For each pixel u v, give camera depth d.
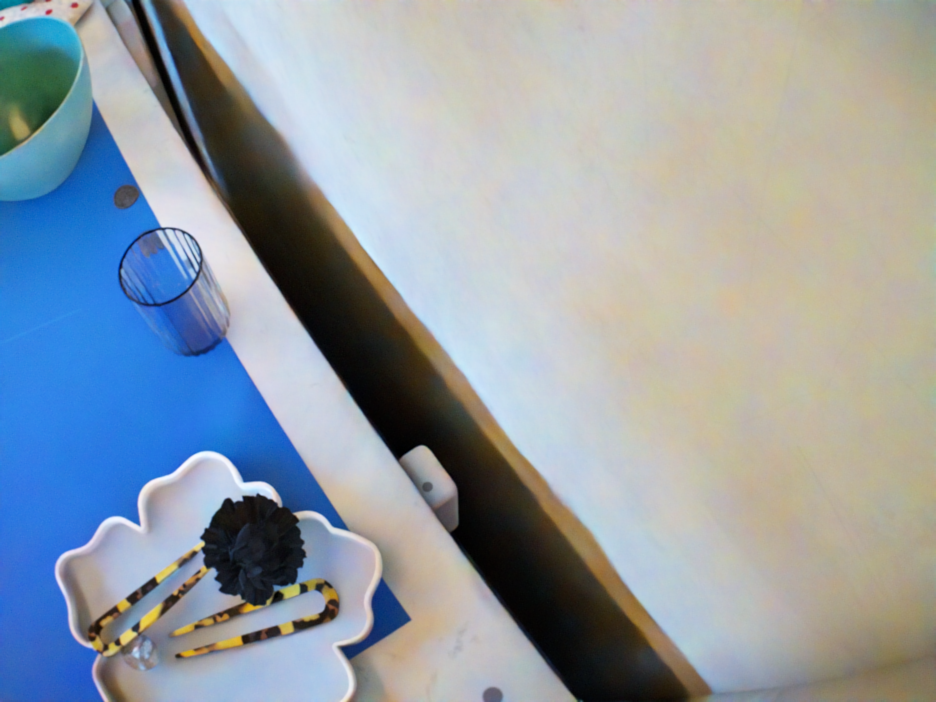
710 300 0.287
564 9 0.266
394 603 0.552
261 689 0.516
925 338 0.197
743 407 0.305
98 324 0.656
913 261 0.188
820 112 0.191
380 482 0.595
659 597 0.533
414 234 0.569
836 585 0.306
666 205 0.279
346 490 0.592
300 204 0.893
